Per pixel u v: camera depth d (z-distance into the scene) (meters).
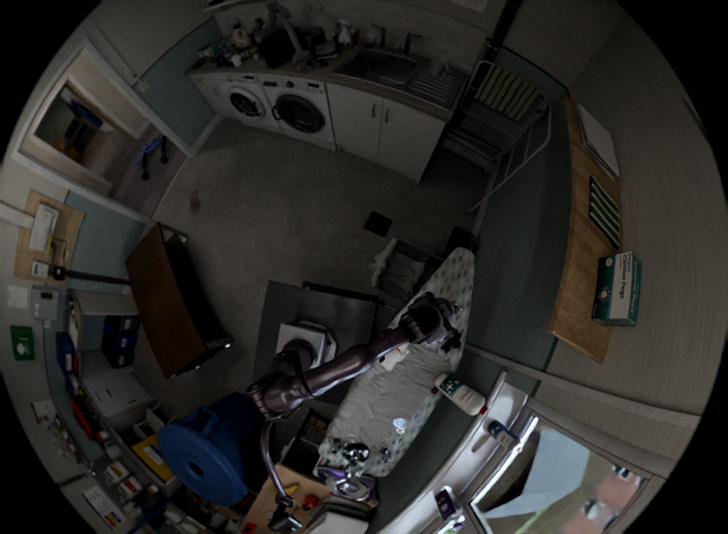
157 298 1.370
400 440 0.820
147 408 1.420
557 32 0.397
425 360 0.870
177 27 0.715
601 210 0.353
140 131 2.093
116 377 1.338
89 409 0.765
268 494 0.804
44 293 0.541
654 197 0.217
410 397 0.849
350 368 0.332
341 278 1.823
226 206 1.926
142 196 1.990
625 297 0.238
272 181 1.950
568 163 0.712
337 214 1.895
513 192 1.298
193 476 0.782
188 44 0.984
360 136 1.594
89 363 1.097
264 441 0.515
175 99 1.340
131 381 1.496
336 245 1.859
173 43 0.834
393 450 0.813
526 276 0.856
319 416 1.667
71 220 0.800
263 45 0.906
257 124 1.957
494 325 0.951
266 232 1.883
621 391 0.212
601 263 0.333
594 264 0.343
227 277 1.834
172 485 0.840
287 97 1.348
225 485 0.797
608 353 0.305
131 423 1.178
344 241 1.863
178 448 0.826
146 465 0.808
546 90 0.839
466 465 0.629
